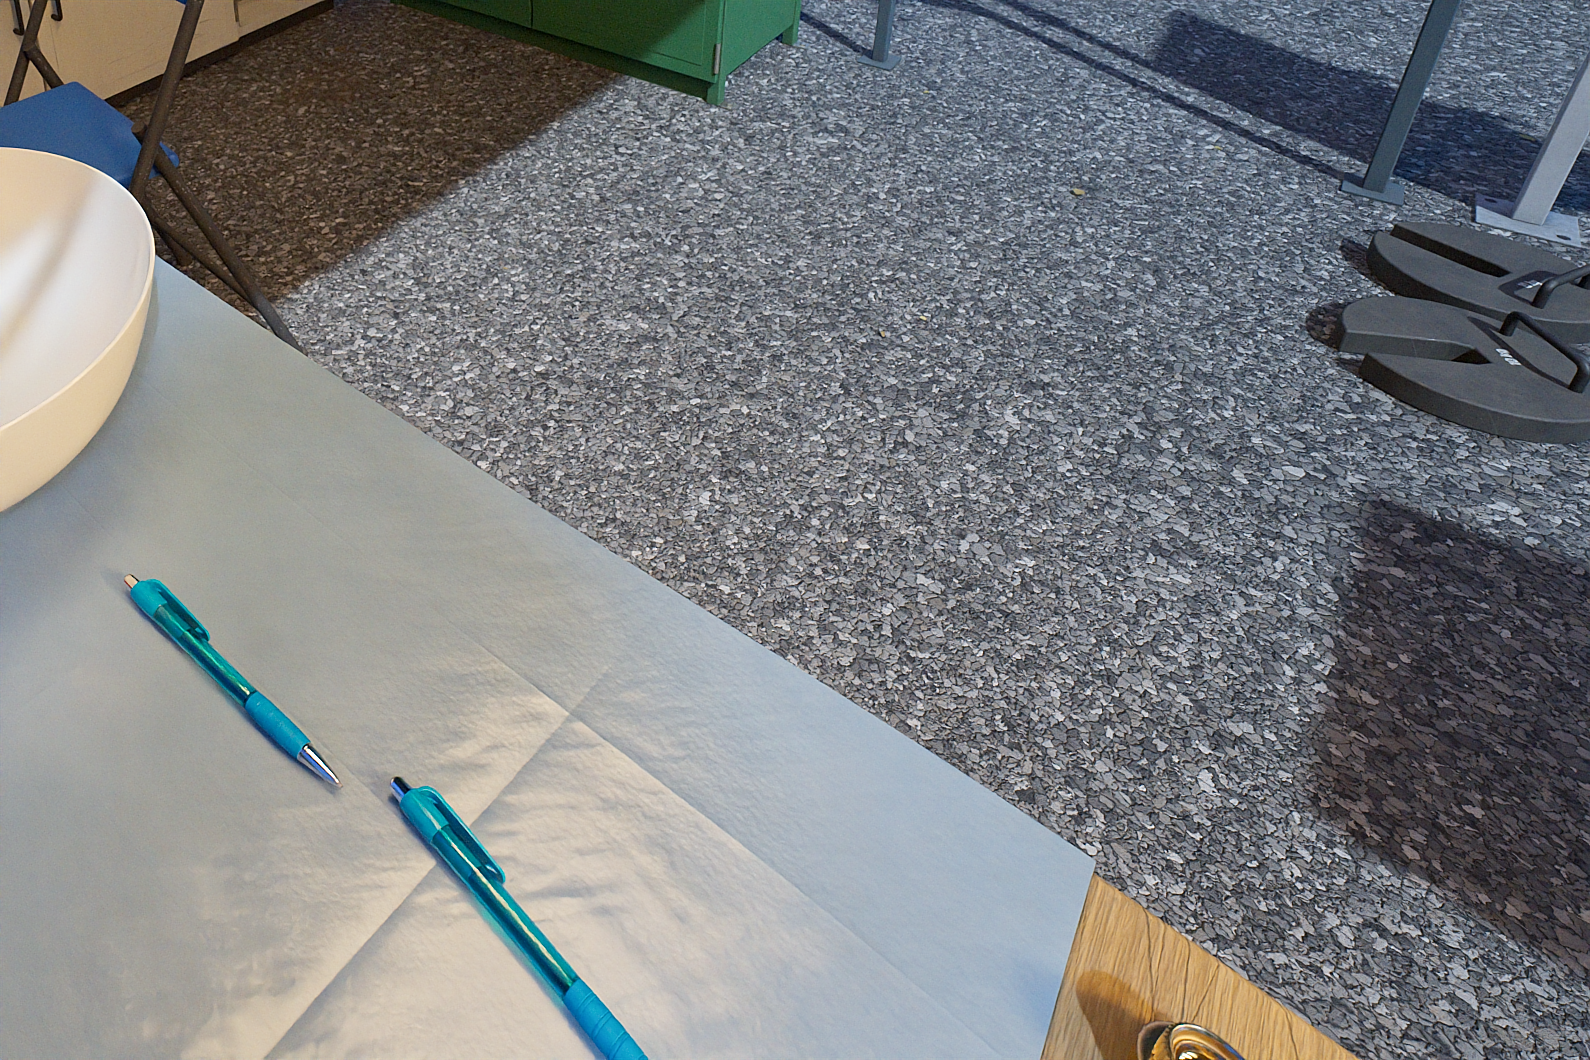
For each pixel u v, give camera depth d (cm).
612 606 44.9
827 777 36.8
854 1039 29.8
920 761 36.8
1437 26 164.1
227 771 39.7
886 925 32.3
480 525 49.9
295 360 62.5
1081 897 32.4
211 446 56.6
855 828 35.0
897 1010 30.3
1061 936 31.5
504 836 36.3
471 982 32.2
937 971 31.1
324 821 37.5
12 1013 32.4
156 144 140.5
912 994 30.6
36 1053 31.4
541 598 45.7
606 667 42.2
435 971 32.6
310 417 58.0
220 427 57.9
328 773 38.6
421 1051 30.6
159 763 40.2
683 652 42.3
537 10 262.8
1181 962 30.9
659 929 33.0
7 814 38.6
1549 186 161.7
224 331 65.5
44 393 59.6
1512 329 138.5
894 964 31.3
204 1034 31.5
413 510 51.3
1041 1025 29.7
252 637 45.4
